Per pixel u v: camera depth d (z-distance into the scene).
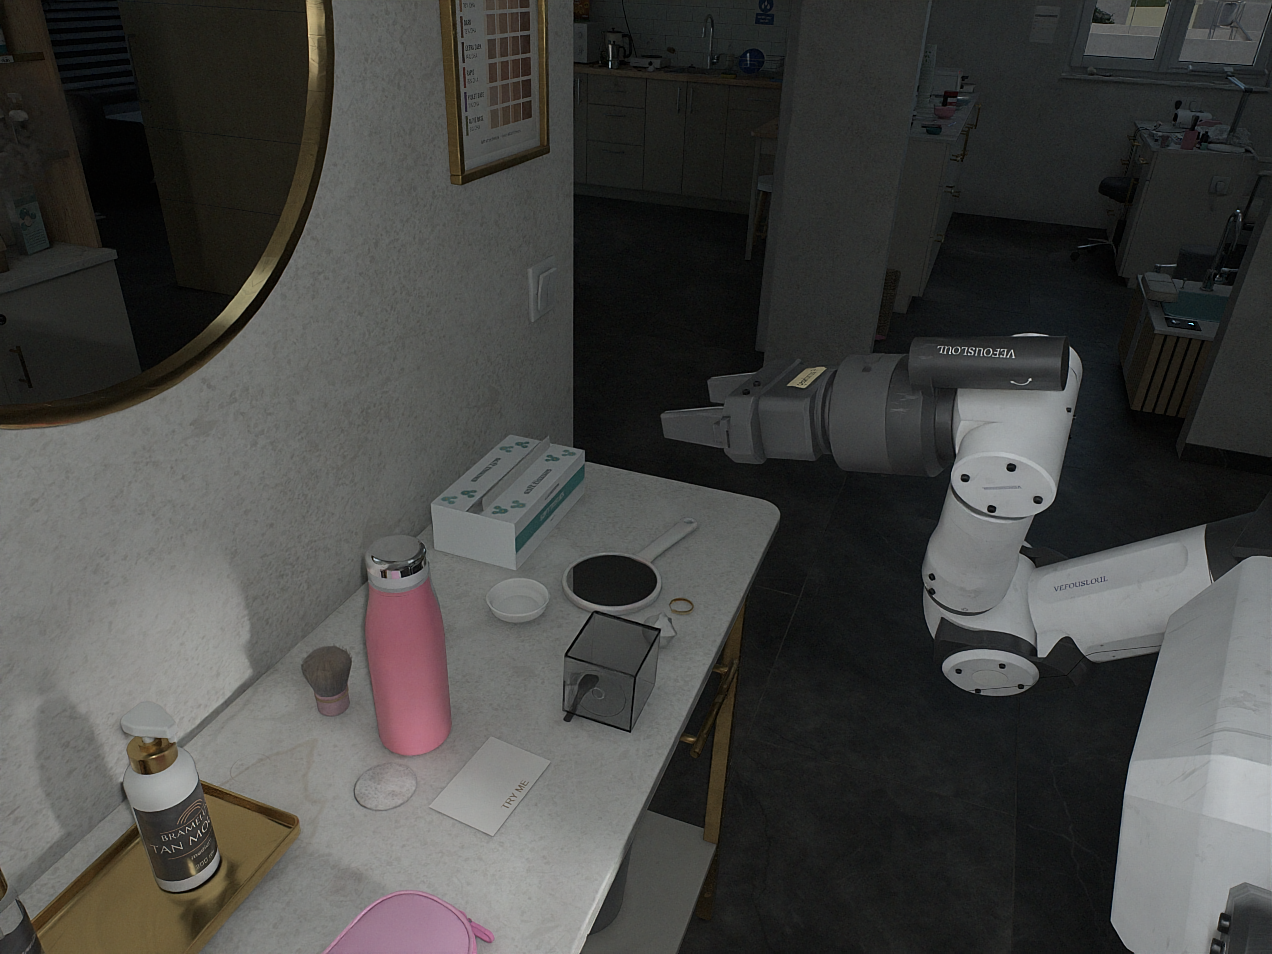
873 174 3.451
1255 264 3.144
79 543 0.759
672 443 3.490
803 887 1.828
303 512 1.025
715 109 6.389
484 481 1.233
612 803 0.859
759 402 0.691
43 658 0.749
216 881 0.771
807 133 3.469
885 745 2.169
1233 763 0.437
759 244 6.006
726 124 6.412
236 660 0.970
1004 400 0.609
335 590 1.113
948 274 5.554
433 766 0.891
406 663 0.840
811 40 3.322
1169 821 0.461
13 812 0.752
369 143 1.002
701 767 2.091
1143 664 2.456
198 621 0.906
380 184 1.035
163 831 0.723
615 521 1.290
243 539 0.943
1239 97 5.796
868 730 2.210
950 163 4.787
